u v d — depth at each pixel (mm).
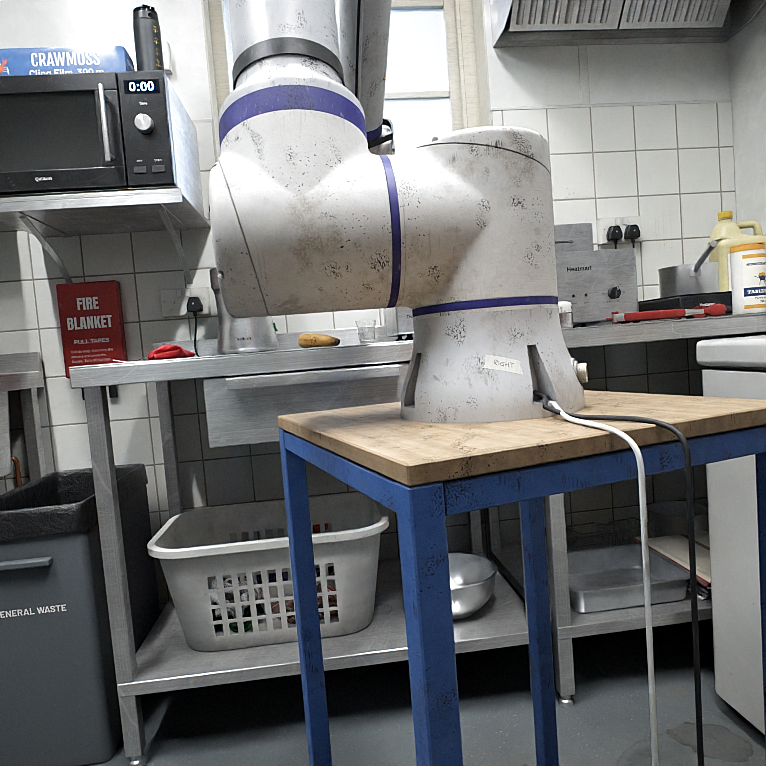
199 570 1369
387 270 578
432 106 2089
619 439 465
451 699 416
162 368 1244
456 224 570
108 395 1875
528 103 1972
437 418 590
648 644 442
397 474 415
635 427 472
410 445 471
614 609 1471
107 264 1853
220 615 1498
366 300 608
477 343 582
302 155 559
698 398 622
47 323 1844
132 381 1239
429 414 597
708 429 501
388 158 591
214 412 1266
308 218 550
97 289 1816
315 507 1734
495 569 1508
